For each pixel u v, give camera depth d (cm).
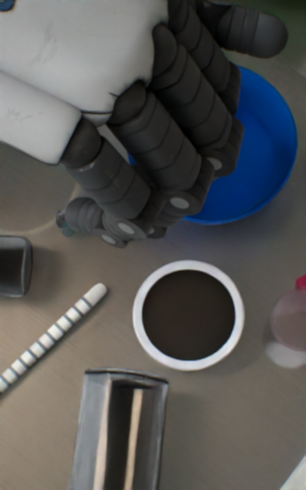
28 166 77.7
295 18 79.3
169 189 52.7
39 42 47.6
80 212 55.2
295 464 72.6
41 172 77.6
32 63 47.5
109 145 48.9
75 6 48.7
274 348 74.3
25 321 75.4
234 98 55.9
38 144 47.4
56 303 75.5
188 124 52.9
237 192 76.2
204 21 55.8
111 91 48.1
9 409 74.1
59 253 76.3
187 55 51.7
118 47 48.5
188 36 52.9
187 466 72.8
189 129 53.2
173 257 75.9
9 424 73.9
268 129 74.8
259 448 72.9
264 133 75.3
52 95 47.9
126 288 75.6
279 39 56.3
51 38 47.8
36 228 76.7
